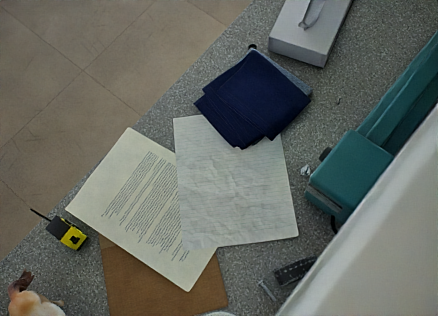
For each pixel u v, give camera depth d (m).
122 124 1.962
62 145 1.951
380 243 0.129
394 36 0.949
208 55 0.975
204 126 0.913
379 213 0.133
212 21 2.121
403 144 0.860
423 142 0.473
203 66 0.966
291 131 0.891
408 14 0.966
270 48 0.955
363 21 0.970
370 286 0.125
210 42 2.078
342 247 0.441
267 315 0.770
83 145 1.942
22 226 1.831
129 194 0.868
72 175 1.894
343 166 0.730
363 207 0.453
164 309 0.785
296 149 0.876
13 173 1.923
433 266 0.126
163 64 2.058
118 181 0.881
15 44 2.174
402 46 0.939
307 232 0.815
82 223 0.861
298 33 0.915
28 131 1.992
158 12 2.169
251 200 0.846
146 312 0.785
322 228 0.815
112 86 2.039
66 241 0.794
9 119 2.023
